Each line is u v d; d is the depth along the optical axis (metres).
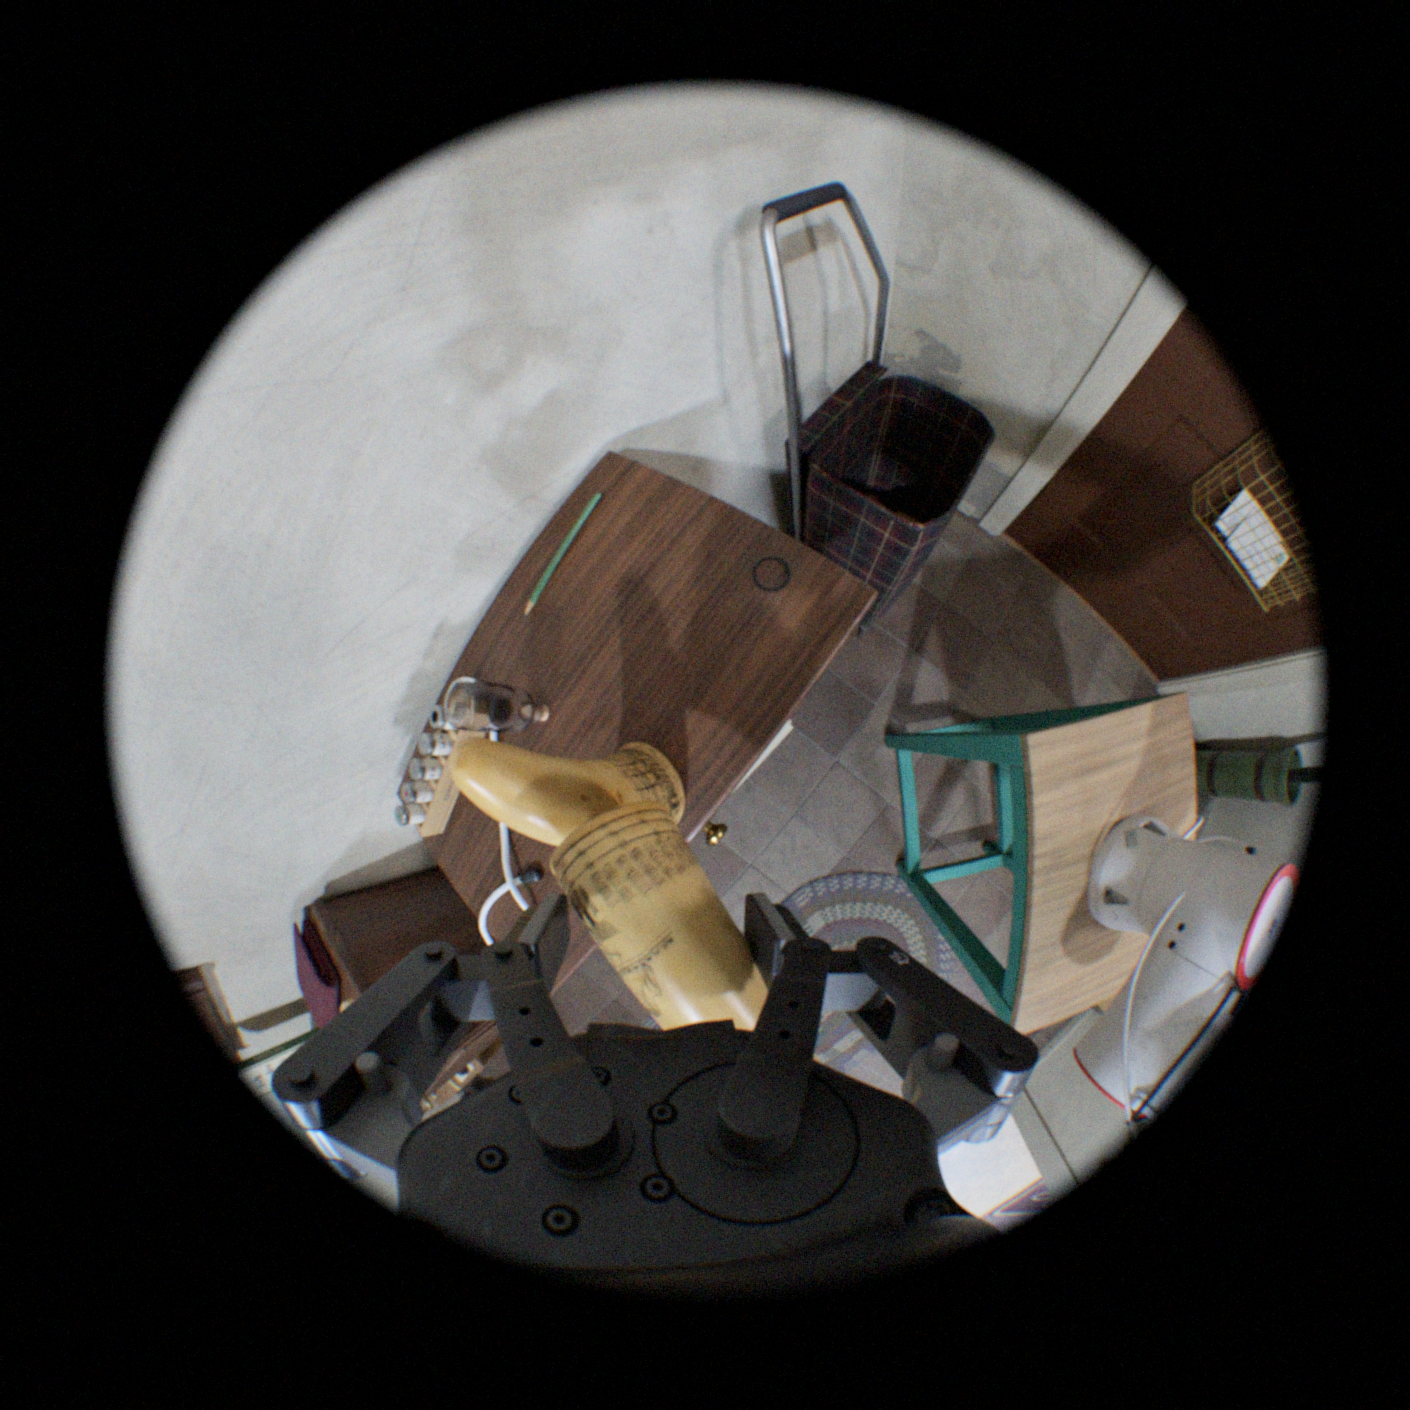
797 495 0.595
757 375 0.446
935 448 0.573
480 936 0.478
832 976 0.076
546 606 0.329
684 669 0.290
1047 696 0.871
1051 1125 0.361
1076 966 0.243
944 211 0.231
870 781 0.977
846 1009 0.074
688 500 0.309
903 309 0.507
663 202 0.152
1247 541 0.218
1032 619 0.906
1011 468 0.707
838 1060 0.848
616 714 0.298
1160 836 0.199
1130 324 0.178
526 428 0.267
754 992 0.095
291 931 0.259
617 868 0.105
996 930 0.813
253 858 0.191
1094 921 0.248
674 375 0.347
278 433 0.097
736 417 0.489
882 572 0.591
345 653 0.240
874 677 1.009
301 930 0.278
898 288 0.461
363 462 0.167
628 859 0.107
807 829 1.000
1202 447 0.227
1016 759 0.329
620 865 0.106
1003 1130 0.582
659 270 0.219
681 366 0.343
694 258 0.226
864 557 0.590
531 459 0.296
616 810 0.120
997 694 0.914
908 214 0.275
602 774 0.196
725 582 0.291
